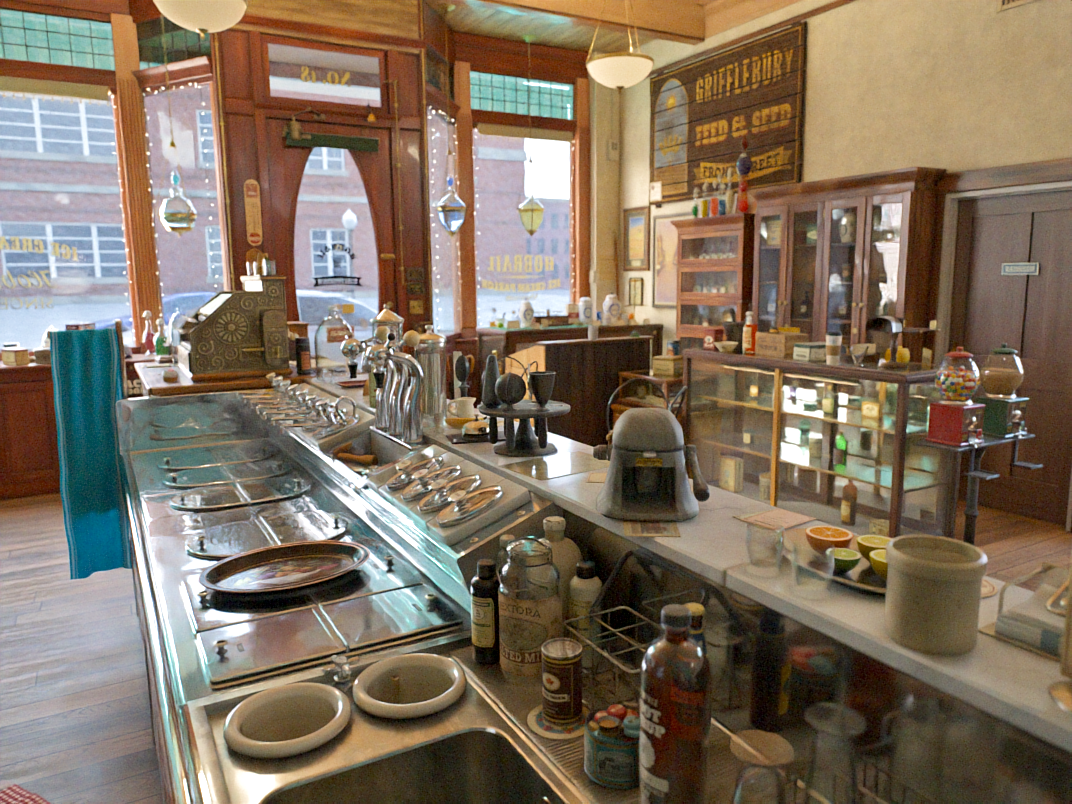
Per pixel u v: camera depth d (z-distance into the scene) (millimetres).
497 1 5915
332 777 1169
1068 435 4661
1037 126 4590
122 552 3345
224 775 1160
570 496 1615
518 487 1696
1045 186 4581
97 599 3791
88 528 3250
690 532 1380
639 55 4906
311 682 1378
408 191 6453
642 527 1404
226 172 5722
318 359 4330
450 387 6745
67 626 3496
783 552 1226
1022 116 4658
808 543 1252
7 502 5496
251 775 1159
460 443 2140
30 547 4546
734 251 6821
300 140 5920
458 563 1548
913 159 5292
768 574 1182
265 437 3527
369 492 2031
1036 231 4732
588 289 8327
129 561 3317
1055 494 4755
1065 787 806
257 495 2563
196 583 1809
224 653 1467
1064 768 806
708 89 6877
